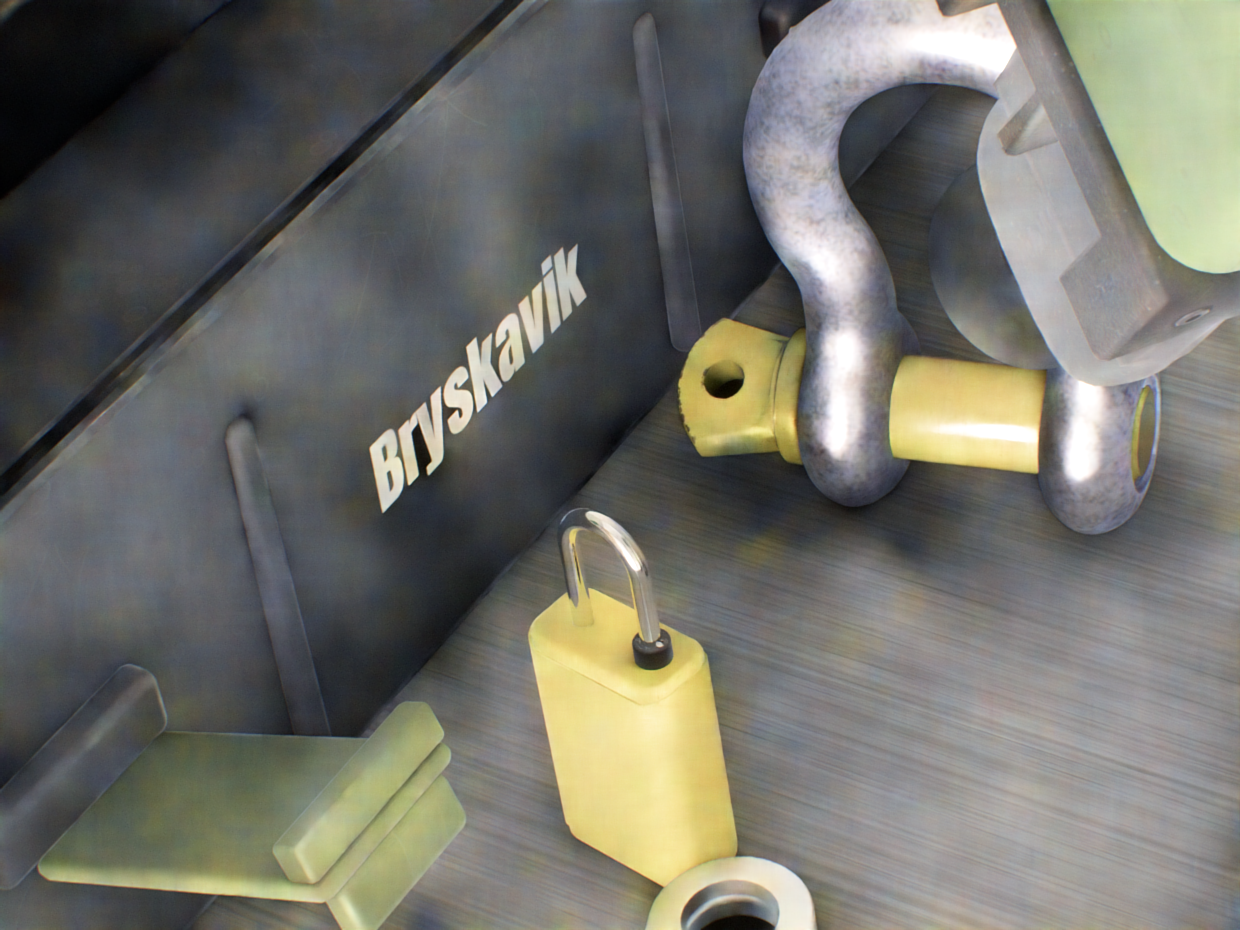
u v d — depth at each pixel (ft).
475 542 2.081
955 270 1.570
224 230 2.080
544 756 2.019
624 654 1.850
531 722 2.042
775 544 2.130
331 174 1.896
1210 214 1.145
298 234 1.838
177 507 1.812
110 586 1.782
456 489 2.045
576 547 1.837
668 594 2.109
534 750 2.024
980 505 2.132
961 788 1.955
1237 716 1.968
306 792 1.676
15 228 2.111
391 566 2.008
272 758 1.719
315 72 2.196
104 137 2.172
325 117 2.156
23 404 1.978
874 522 2.133
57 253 2.085
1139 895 1.878
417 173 1.915
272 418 1.863
